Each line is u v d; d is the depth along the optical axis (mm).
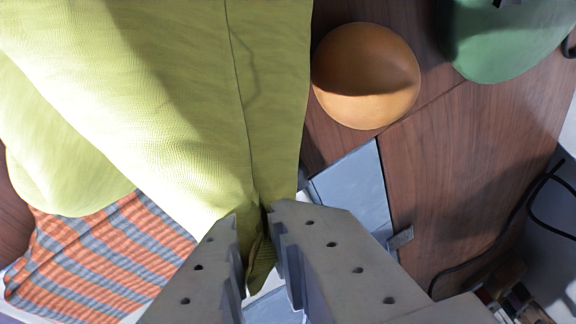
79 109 100
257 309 412
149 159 101
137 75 101
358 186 339
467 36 244
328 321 75
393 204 392
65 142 158
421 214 441
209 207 104
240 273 100
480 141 392
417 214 436
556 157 575
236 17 145
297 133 134
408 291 74
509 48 268
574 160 537
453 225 516
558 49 348
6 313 244
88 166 169
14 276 211
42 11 96
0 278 223
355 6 215
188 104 106
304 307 99
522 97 375
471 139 380
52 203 166
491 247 691
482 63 270
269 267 110
